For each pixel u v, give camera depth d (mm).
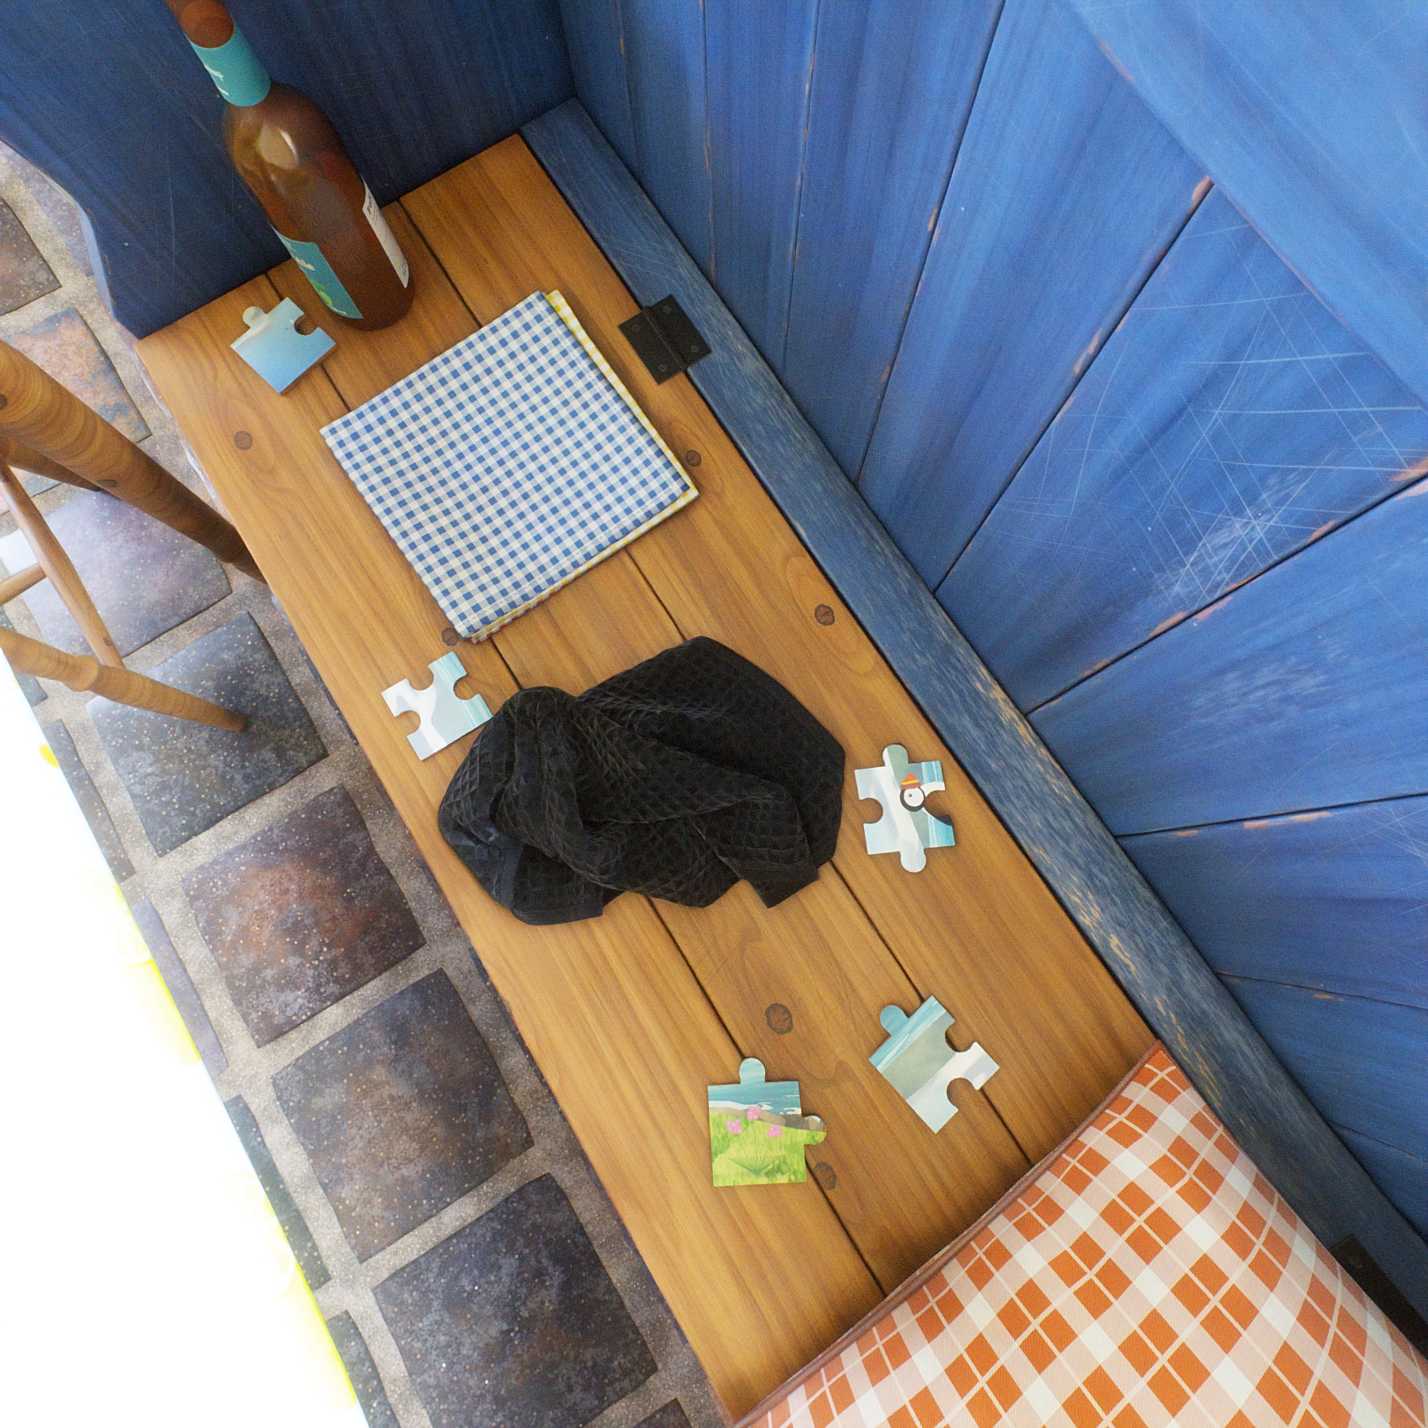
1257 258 277
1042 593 508
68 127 574
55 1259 290
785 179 508
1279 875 458
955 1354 470
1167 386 338
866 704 631
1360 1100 519
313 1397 284
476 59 668
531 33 674
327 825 1082
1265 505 328
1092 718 539
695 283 701
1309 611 338
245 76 515
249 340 699
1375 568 302
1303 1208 561
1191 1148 501
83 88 563
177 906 1072
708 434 676
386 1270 987
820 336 578
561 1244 984
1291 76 228
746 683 634
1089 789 601
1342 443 286
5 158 1280
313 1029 1039
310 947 1055
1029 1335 467
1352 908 419
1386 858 379
